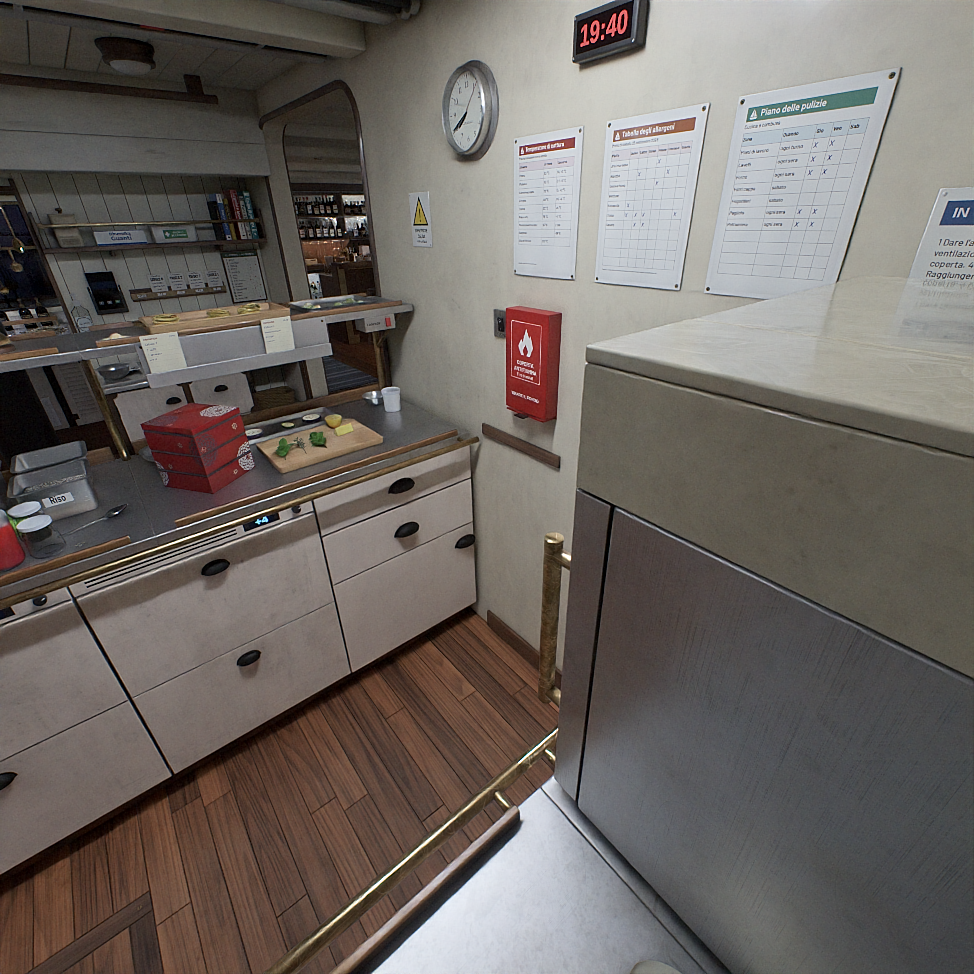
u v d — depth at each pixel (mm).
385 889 596
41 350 1207
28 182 2271
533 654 1941
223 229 2687
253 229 2772
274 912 1301
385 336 1969
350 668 1846
